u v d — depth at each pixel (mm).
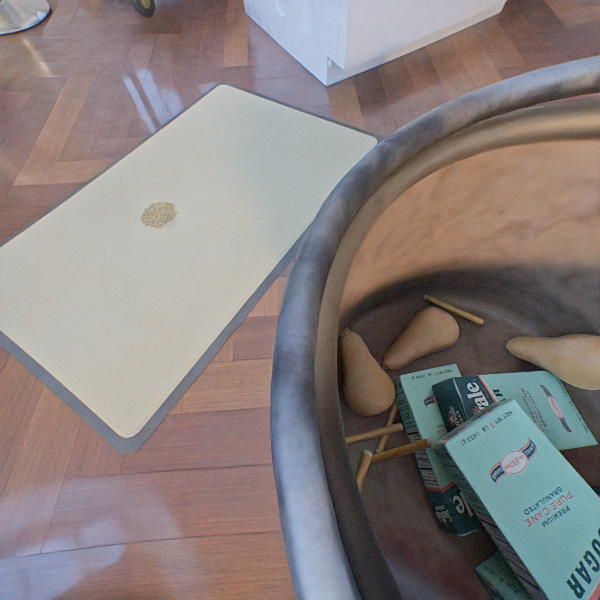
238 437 423
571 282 354
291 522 98
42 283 554
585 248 315
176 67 890
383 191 195
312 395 120
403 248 316
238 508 385
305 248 150
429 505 374
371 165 173
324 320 155
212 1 1071
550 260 344
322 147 687
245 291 524
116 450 424
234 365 471
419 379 394
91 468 416
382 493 382
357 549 112
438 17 738
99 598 356
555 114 219
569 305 380
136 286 540
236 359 475
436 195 268
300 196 620
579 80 197
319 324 153
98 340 496
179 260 562
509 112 222
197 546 370
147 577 361
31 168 711
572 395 424
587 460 389
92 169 702
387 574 112
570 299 372
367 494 383
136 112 797
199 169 674
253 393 450
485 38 865
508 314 475
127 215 621
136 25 1014
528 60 803
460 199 285
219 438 424
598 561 244
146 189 654
